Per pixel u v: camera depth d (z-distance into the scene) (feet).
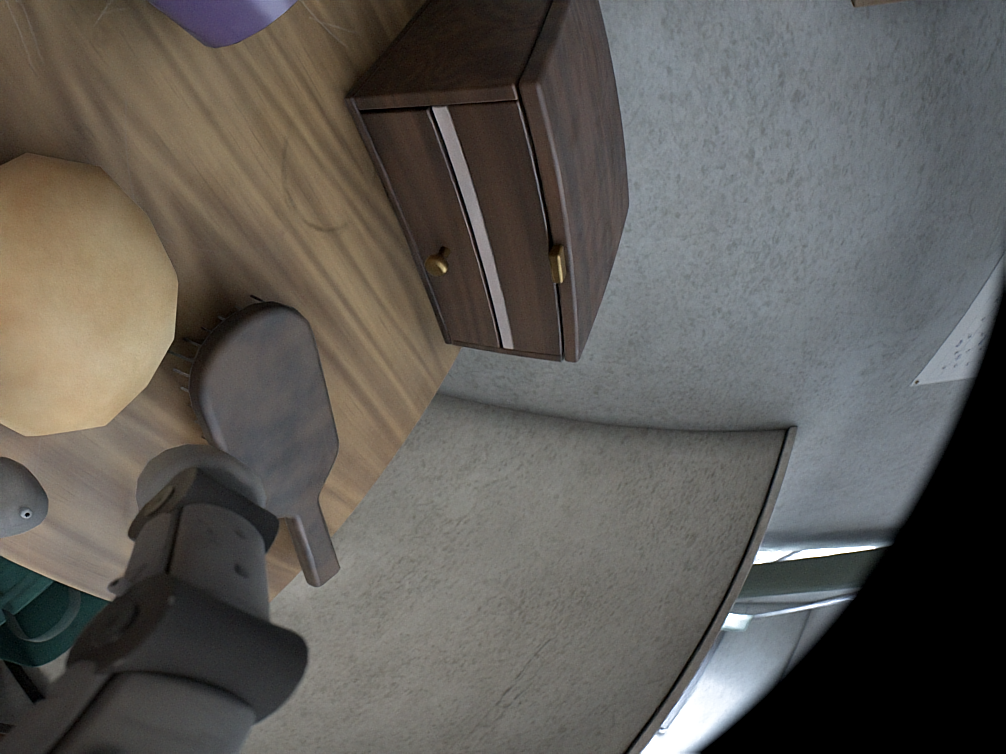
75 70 0.646
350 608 1.729
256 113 0.790
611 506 1.354
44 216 0.466
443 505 2.053
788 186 0.712
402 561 1.864
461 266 0.894
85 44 0.655
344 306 0.873
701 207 0.998
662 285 1.221
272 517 0.211
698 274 1.081
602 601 0.888
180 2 0.552
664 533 0.962
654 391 1.443
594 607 0.889
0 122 0.592
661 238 1.158
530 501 1.733
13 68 0.605
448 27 0.898
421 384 1.013
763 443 0.842
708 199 0.969
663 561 0.822
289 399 0.674
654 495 1.204
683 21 0.844
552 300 0.768
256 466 0.636
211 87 0.750
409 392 0.987
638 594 0.765
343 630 1.606
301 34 0.851
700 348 1.161
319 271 0.843
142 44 0.697
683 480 1.129
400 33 0.989
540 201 0.701
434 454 2.392
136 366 0.492
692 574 0.608
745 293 0.929
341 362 0.866
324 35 0.880
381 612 1.615
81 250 0.470
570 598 1.040
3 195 0.461
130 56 0.687
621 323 1.441
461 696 0.844
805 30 0.555
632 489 1.342
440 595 1.534
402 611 1.558
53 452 0.578
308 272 0.829
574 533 1.377
